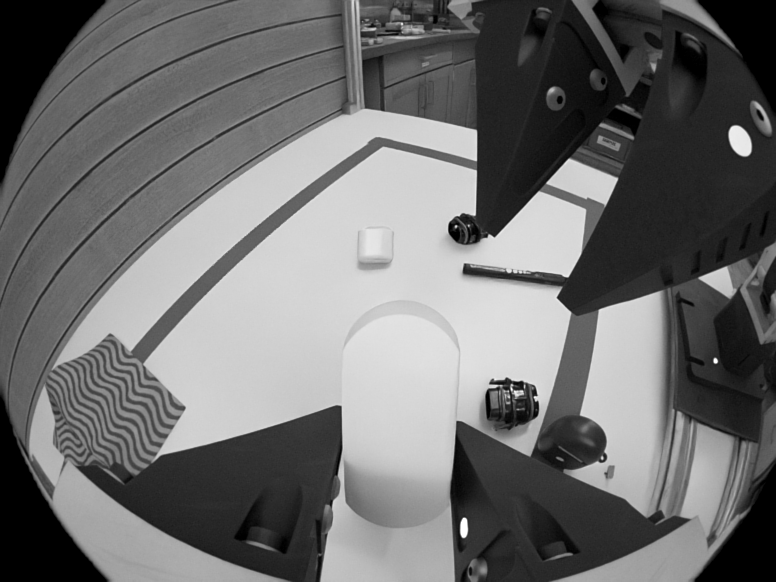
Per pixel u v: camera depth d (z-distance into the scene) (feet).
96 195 0.955
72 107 0.580
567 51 0.172
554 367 0.958
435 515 0.209
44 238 0.710
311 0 1.467
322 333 1.053
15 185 0.360
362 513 0.210
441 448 0.207
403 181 1.647
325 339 1.038
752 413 0.582
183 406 0.852
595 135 6.796
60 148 0.630
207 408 0.861
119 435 0.720
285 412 0.872
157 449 0.741
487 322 1.077
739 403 0.638
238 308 1.118
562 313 1.095
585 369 0.944
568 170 1.804
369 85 3.591
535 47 0.188
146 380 0.888
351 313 1.106
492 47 0.220
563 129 0.218
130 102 0.904
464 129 2.142
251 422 0.845
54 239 0.778
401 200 1.532
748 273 4.760
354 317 1.095
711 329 0.835
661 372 0.907
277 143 1.932
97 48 0.494
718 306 0.904
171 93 1.092
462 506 0.212
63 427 0.641
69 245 0.882
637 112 5.680
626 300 0.165
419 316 0.217
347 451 0.210
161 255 1.326
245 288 1.181
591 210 1.522
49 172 0.618
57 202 0.735
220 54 1.209
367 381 0.210
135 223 1.234
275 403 0.889
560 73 0.181
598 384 0.906
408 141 1.983
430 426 0.207
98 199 0.974
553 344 1.013
